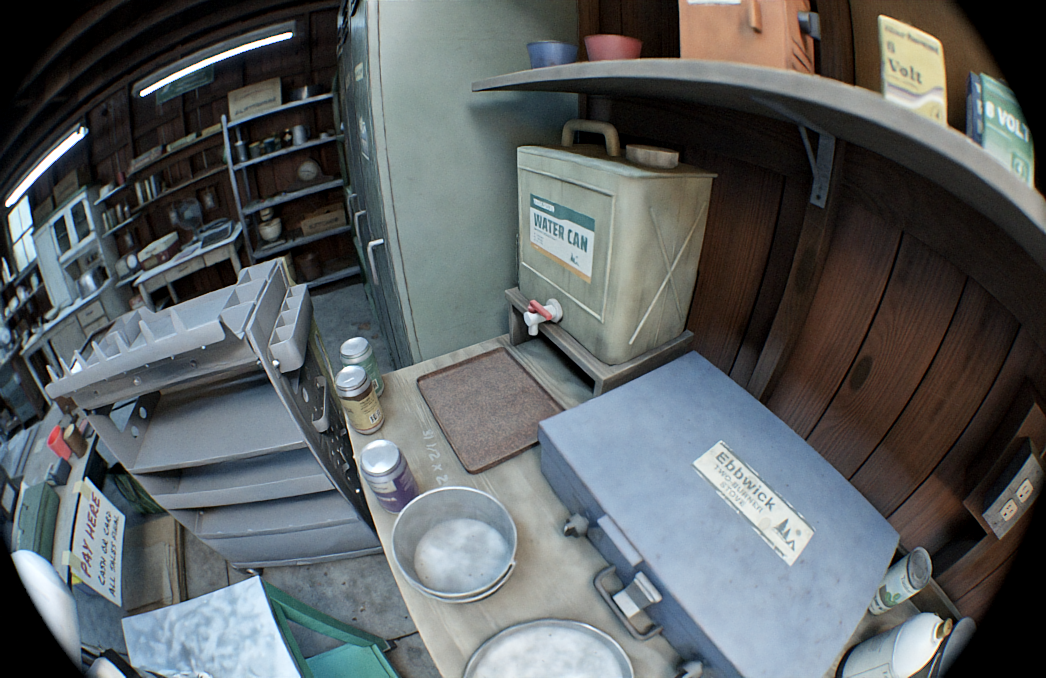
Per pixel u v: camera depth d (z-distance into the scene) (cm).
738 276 61.0
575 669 28.6
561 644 31.8
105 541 36.5
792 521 30.3
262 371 87.9
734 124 45.7
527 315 61.3
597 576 37.2
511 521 39.3
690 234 48.2
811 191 35.3
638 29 56.0
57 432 38.9
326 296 275.5
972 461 15.3
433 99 56.8
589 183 45.5
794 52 17.6
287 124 231.4
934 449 24.5
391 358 162.0
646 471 40.4
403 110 55.4
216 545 74.0
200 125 183.7
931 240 21.2
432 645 31.7
